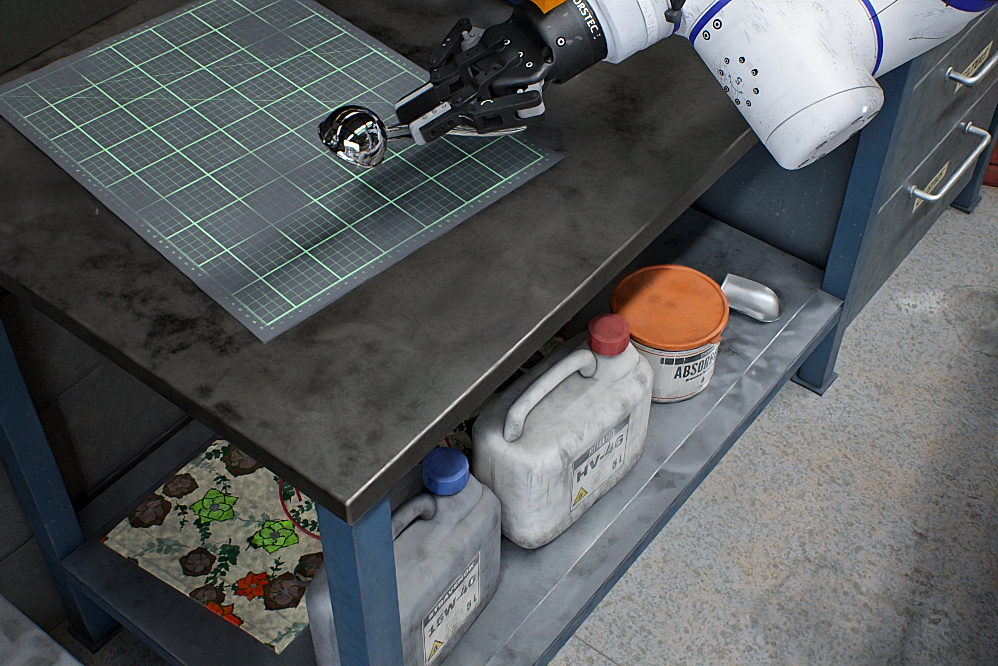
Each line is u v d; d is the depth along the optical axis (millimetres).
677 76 1350
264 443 1001
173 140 1263
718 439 1861
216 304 1108
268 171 1230
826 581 1954
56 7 1358
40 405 1654
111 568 1699
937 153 2152
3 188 1214
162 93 1317
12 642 912
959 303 2377
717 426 1878
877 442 2144
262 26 1405
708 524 2025
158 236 1164
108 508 1767
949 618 1910
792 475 2095
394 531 1446
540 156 1250
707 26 1043
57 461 1722
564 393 1666
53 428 1685
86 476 1789
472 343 1078
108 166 1234
